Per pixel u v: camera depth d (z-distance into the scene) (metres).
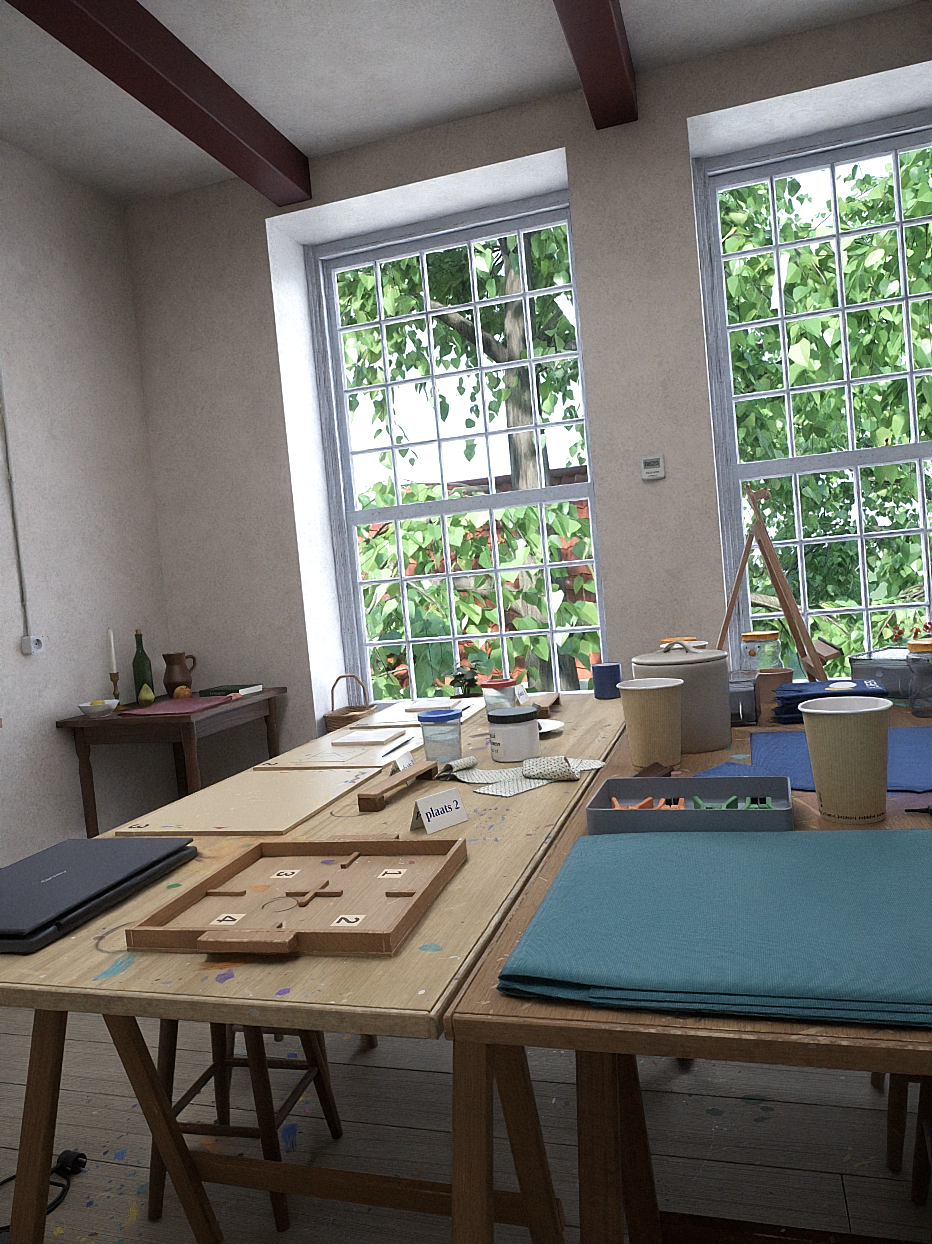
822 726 1.116
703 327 3.224
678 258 3.234
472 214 3.826
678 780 1.276
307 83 3.099
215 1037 1.758
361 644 4.152
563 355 3.829
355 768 1.732
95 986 0.839
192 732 3.183
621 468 3.350
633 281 3.288
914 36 2.958
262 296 3.746
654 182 3.240
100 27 2.441
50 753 3.273
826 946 0.754
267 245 3.722
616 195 3.284
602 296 3.326
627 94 3.050
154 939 0.907
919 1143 1.411
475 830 1.242
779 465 3.548
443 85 3.191
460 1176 0.977
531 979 0.746
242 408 3.812
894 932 0.772
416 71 3.087
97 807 3.486
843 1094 1.741
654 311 3.273
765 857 0.995
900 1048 0.618
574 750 1.724
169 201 3.847
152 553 3.934
